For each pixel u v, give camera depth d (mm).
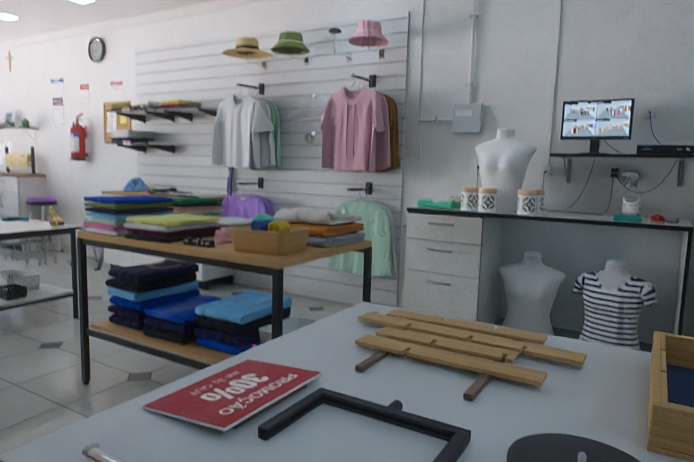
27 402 2326
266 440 439
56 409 2268
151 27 5087
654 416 436
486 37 3445
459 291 3124
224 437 443
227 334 2147
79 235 2440
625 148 3087
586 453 419
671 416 430
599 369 623
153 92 5125
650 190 2979
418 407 509
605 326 2918
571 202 3266
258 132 4097
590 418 497
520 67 3351
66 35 5803
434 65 3646
